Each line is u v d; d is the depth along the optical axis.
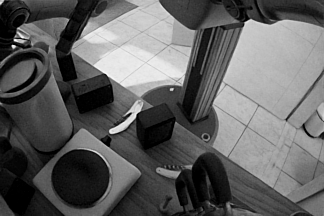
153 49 2.052
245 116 1.707
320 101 1.388
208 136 1.260
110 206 0.386
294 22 1.157
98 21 2.260
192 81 1.138
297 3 0.293
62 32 0.276
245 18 0.484
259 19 0.429
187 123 1.308
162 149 0.516
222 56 0.920
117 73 1.836
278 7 0.346
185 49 2.097
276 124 1.693
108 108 0.566
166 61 1.971
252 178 0.490
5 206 0.054
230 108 1.737
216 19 0.633
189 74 1.139
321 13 0.254
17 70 0.331
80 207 0.368
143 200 0.443
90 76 0.623
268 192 0.471
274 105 1.678
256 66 1.570
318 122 1.518
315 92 1.378
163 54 2.023
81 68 0.638
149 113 0.454
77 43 2.028
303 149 1.577
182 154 0.513
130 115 0.560
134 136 0.528
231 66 1.725
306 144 1.605
